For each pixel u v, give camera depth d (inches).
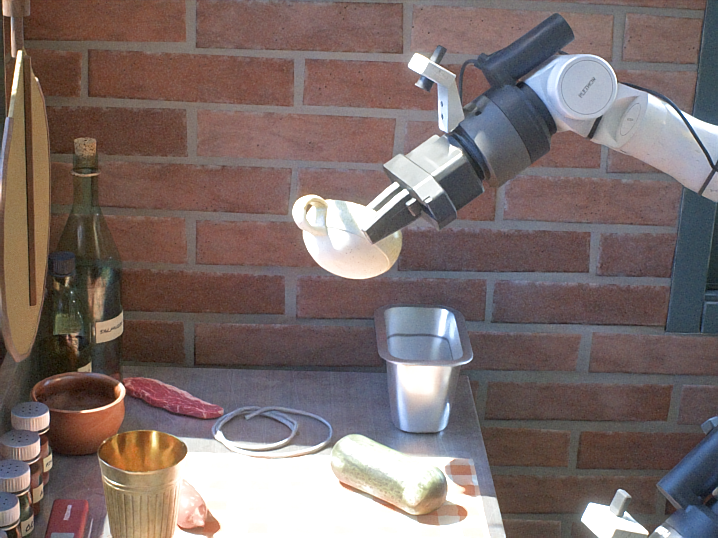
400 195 62.38
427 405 70.78
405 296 77.65
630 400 80.20
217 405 72.54
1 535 55.35
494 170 62.20
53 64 72.87
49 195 57.73
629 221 76.67
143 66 73.04
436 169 61.72
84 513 62.38
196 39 72.69
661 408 80.43
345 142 74.75
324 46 72.96
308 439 70.65
